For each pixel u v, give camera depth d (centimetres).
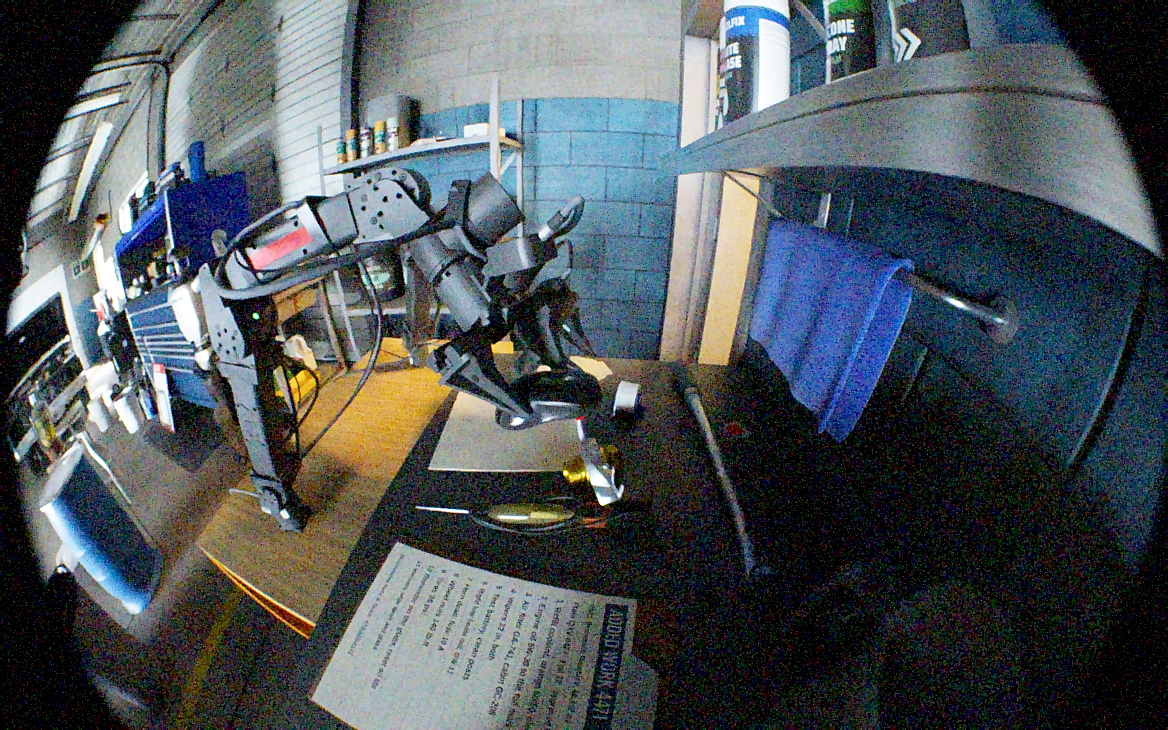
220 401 120.8
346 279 207.5
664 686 22.0
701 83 126.7
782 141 11.5
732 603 29.0
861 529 32.2
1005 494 13.0
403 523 36.1
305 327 229.5
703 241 169.4
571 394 31.4
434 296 185.7
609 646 25.5
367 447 61.4
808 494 41.0
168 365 133.0
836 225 40.3
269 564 34.7
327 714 14.8
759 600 28.9
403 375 85.7
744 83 21.6
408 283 70.9
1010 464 13.1
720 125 33.5
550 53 137.0
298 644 70.0
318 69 123.4
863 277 23.7
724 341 196.2
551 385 32.1
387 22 116.4
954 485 19.3
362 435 64.3
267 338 30.7
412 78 141.6
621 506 38.8
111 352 107.1
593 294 212.3
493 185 27.3
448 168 174.0
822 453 44.1
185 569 69.2
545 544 35.7
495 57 137.8
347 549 41.3
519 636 26.0
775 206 59.9
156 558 60.2
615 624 27.5
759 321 46.6
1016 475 12.2
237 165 151.1
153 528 74.0
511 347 103.2
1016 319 12.8
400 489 40.6
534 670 23.2
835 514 37.5
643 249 195.6
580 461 41.9
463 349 26.3
